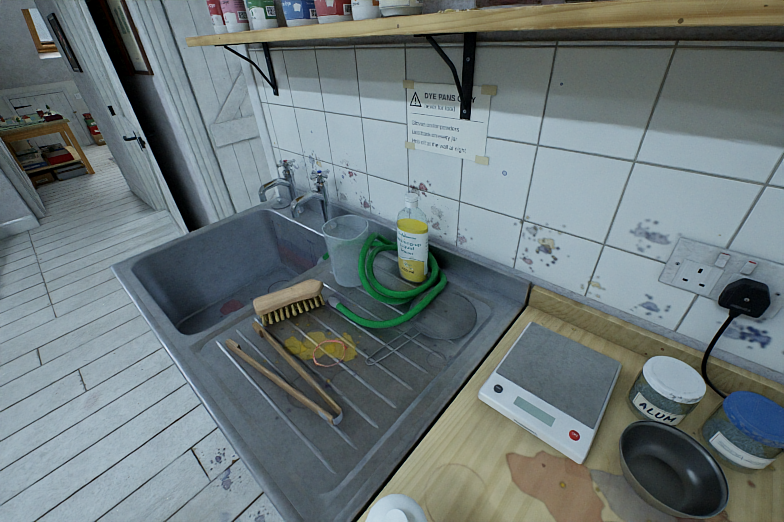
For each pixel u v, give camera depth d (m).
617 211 0.550
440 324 0.672
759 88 0.382
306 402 0.558
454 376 0.599
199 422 1.496
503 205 0.690
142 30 1.510
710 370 0.544
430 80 0.668
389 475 0.476
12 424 1.520
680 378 0.481
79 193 3.964
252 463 0.491
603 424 0.515
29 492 1.275
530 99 0.560
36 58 4.806
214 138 1.865
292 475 0.478
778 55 0.361
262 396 0.592
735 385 0.529
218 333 0.721
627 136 0.493
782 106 0.377
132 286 0.869
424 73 0.670
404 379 0.607
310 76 0.901
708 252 0.484
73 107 5.635
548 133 0.566
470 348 0.649
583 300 0.677
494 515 0.427
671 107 0.444
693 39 0.407
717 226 0.469
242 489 1.263
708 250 0.482
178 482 1.292
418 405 0.557
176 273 1.070
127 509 1.220
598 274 0.621
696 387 0.467
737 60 0.384
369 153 0.887
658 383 0.475
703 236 0.486
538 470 0.467
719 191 0.451
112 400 1.607
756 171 0.417
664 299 0.563
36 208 3.379
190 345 0.690
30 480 1.312
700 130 0.435
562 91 0.523
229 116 1.875
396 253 0.933
